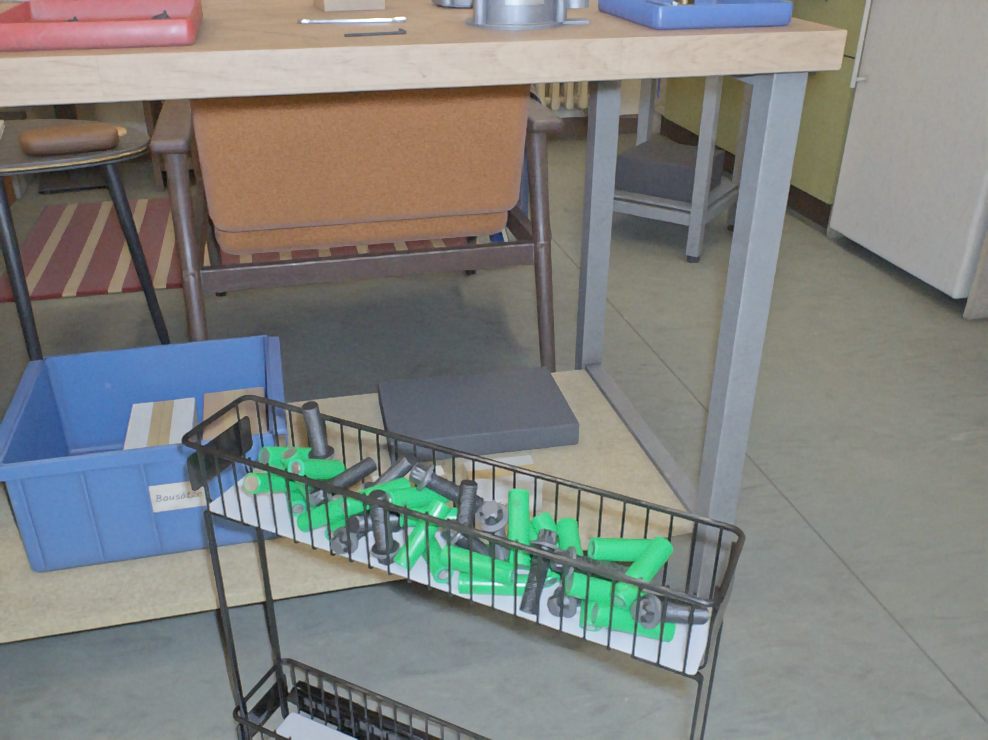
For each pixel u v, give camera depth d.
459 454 0.809
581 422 1.490
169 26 0.767
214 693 1.161
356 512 0.788
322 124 1.478
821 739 1.100
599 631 0.726
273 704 1.072
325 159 1.523
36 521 1.119
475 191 1.637
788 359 1.997
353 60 0.784
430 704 1.146
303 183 1.545
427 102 1.493
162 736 1.102
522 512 0.766
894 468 1.619
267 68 0.770
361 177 1.563
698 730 1.112
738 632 1.259
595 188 1.499
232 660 0.970
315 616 1.285
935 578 1.359
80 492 1.115
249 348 1.390
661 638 0.678
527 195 1.926
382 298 2.292
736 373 1.096
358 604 1.307
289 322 2.163
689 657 0.701
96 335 2.098
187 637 1.249
